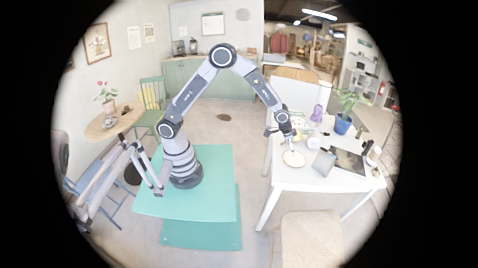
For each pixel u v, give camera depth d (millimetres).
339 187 501
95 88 1409
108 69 1545
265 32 6620
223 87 2769
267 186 1368
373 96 2897
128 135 2105
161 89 2962
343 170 558
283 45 3792
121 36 1556
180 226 1043
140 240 900
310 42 9648
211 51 384
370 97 2941
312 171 585
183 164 657
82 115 1278
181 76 2790
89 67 1218
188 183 719
